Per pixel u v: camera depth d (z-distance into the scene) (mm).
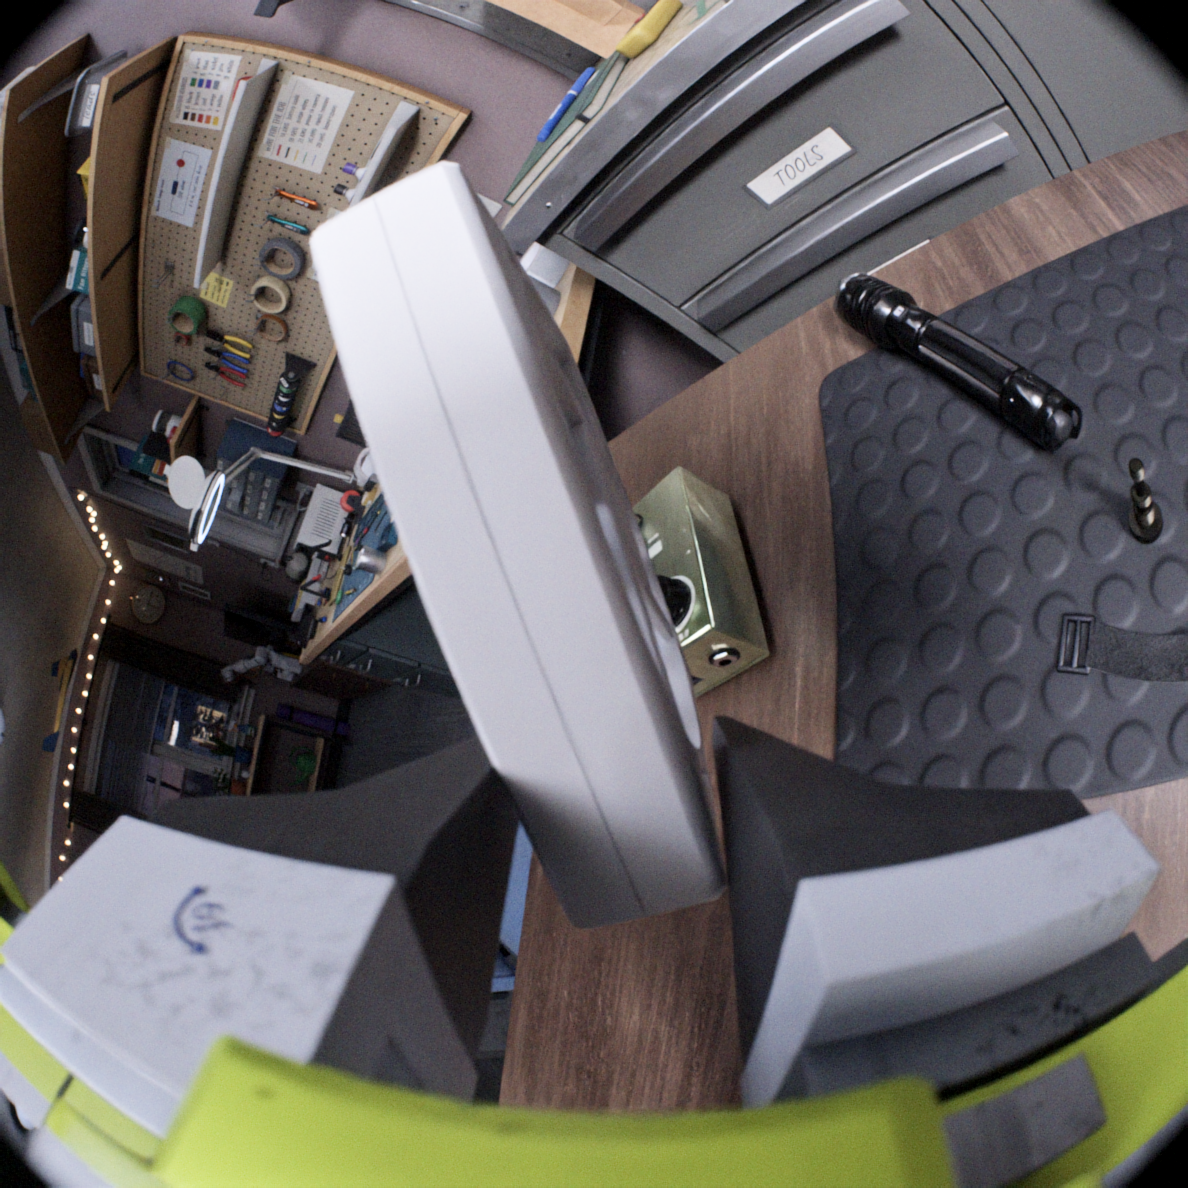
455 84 657
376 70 611
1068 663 157
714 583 281
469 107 705
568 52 589
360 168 758
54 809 2791
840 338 308
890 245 407
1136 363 141
